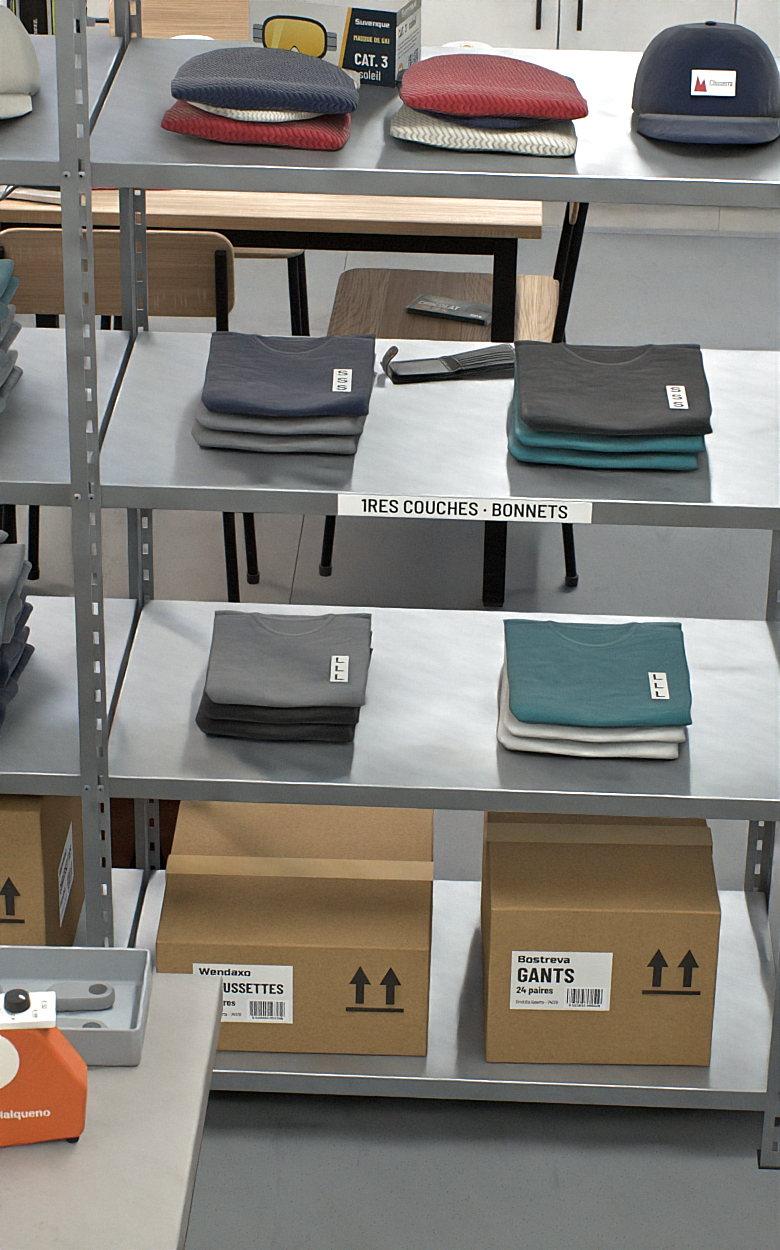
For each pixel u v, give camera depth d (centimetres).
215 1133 406.3
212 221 511.1
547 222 722.9
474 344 402.6
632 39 695.4
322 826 421.4
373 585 553.4
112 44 383.5
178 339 402.2
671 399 370.5
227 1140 404.9
